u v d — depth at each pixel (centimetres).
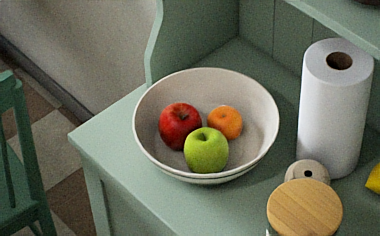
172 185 145.1
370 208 140.2
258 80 161.4
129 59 221.8
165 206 142.2
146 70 157.4
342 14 116.3
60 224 242.4
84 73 250.3
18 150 261.9
